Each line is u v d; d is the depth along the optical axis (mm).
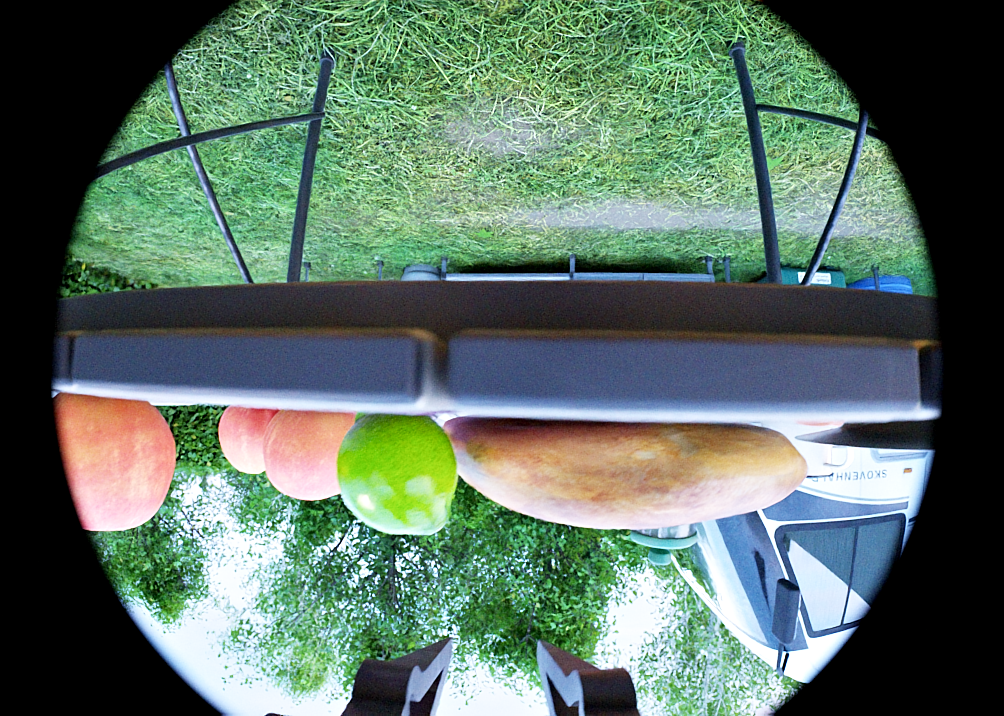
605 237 1577
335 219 1446
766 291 92
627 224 1464
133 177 1085
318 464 272
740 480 139
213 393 56
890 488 2107
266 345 55
